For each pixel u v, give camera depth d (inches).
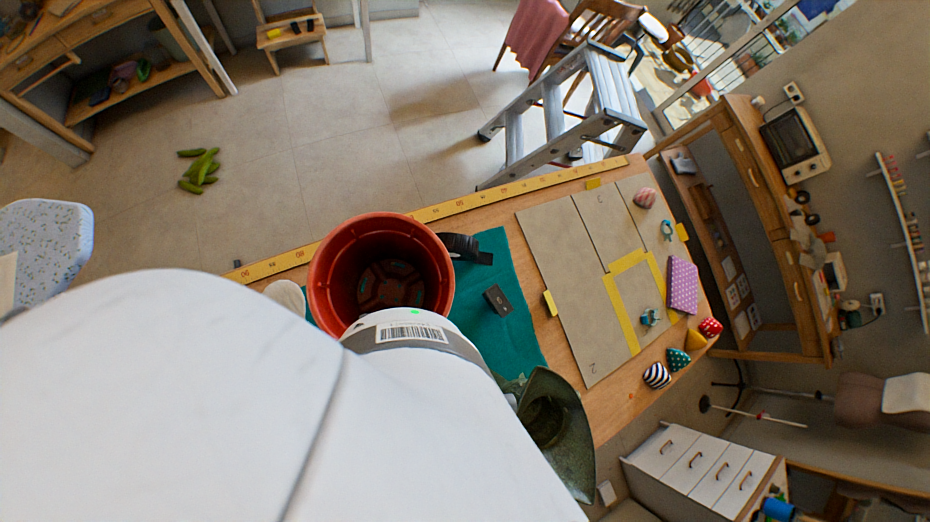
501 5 77.76
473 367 3.08
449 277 11.58
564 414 10.99
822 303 36.14
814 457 35.61
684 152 65.36
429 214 18.35
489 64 68.31
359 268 15.43
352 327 5.06
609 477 49.62
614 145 36.55
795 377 53.38
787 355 43.34
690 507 32.94
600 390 18.63
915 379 20.81
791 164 38.75
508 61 70.49
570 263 20.28
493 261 18.90
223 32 44.68
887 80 21.74
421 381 2.34
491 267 18.76
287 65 53.84
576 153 62.98
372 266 16.57
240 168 46.26
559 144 37.96
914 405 18.77
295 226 46.80
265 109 50.19
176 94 45.26
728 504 27.82
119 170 38.51
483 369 3.35
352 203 50.50
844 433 34.35
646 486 43.64
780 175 41.81
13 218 8.15
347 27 60.54
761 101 44.47
